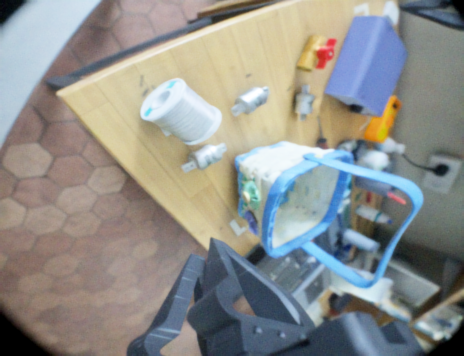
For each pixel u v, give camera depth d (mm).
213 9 917
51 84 606
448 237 941
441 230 944
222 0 1038
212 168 354
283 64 356
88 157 978
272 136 408
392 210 1083
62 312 1171
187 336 2096
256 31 302
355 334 54
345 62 420
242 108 320
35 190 893
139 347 101
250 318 85
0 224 846
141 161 280
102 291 1292
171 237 1459
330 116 498
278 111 392
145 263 1412
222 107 320
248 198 322
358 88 412
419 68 589
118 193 1129
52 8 252
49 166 897
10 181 822
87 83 213
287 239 396
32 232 943
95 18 781
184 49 256
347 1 386
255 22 295
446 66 537
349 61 415
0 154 770
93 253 1167
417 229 1050
